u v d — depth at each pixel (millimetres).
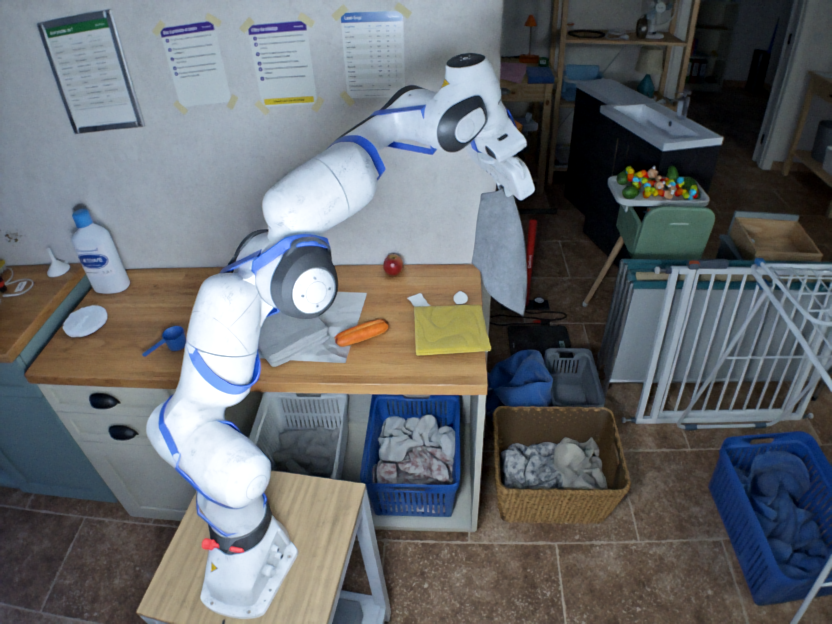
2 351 1420
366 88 1374
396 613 1691
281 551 1053
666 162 2571
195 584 1020
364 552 1349
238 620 963
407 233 1650
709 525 1854
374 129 941
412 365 1352
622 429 2228
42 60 1340
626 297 1974
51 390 1453
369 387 1316
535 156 4195
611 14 3552
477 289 1585
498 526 1921
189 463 813
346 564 1085
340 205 815
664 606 1644
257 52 1324
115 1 1243
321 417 2187
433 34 1280
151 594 1002
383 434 2061
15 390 1542
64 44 1308
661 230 2140
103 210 1649
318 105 1409
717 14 5518
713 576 1704
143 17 1270
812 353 1225
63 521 1974
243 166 1534
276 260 780
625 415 2286
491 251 1250
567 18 3597
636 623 1610
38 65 1349
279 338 1391
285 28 1284
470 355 1370
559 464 1984
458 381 1302
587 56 3754
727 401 2305
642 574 1737
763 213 2386
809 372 2184
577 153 3549
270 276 780
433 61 1322
